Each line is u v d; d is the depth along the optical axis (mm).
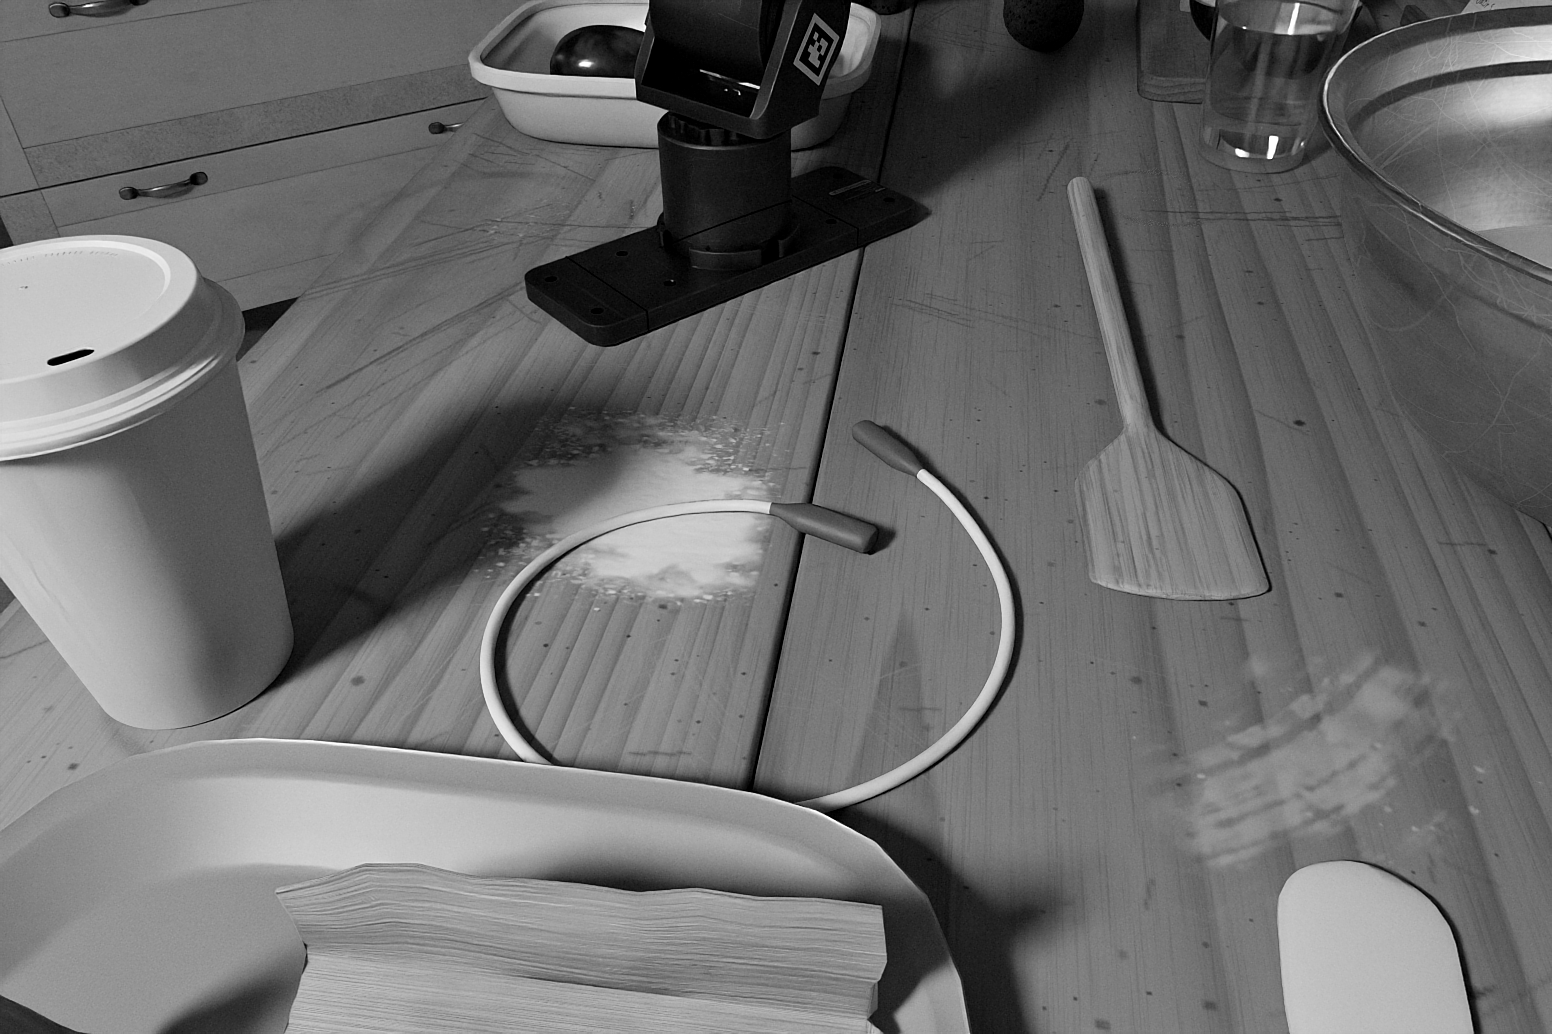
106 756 357
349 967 287
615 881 313
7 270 322
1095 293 550
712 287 556
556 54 716
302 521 442
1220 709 366
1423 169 530
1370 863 323
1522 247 535
